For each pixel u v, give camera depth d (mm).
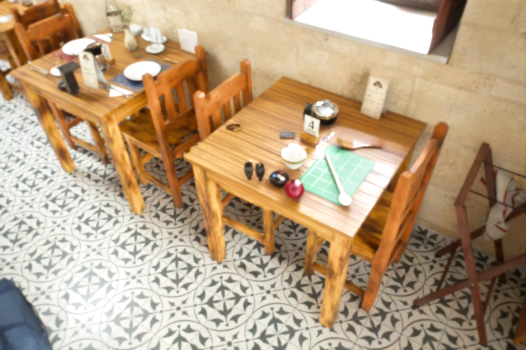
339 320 2003
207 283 2165
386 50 1821
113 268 2243
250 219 2480
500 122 1720
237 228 2313
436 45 1705
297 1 1917
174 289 2142
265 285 2150
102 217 2512
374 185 1604
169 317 2029
